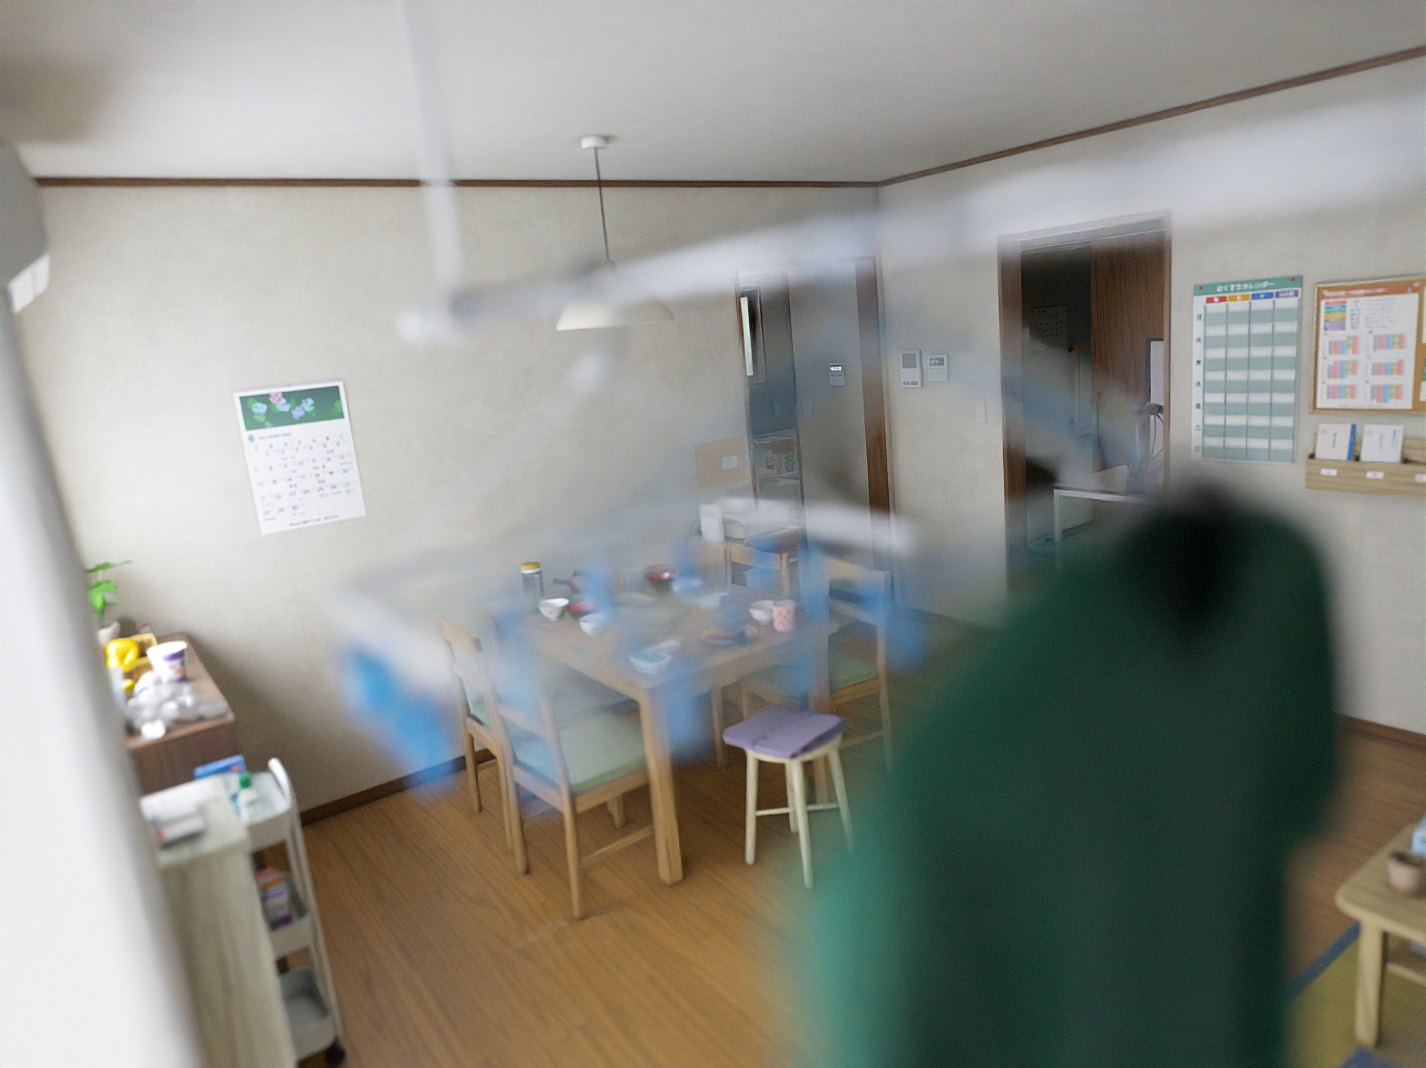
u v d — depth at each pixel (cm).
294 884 245.7
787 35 225.3
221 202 327.8
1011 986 29.4
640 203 421.3
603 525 78.7
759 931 278.5
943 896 26.8
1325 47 292.0
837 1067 24.2
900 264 499.7
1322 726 43.7
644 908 295.0
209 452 334.9
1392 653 346.4
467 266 380.0
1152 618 30.2
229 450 338.5
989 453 477.0
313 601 361.4
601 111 283.4
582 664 28.7
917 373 49.3
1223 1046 38.4
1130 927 32.8
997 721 26.1
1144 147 30.3
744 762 386.3
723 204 446.7
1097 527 30.8
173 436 327.9
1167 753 32.2
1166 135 375.1
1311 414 352.5
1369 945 211.2
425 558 384.5
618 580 414.3
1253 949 43.2
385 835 355.6
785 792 358.6
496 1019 252.7
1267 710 41.1
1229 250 364.5
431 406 378.4
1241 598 34.5
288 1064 190.8
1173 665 31.6
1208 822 35.0
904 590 43.9
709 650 37.7
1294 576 40.1
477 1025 251.2
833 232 41.4
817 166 428.5
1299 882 42.3
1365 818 305.4
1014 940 28.8
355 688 62.6
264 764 358.3
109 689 143.1
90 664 143.4
